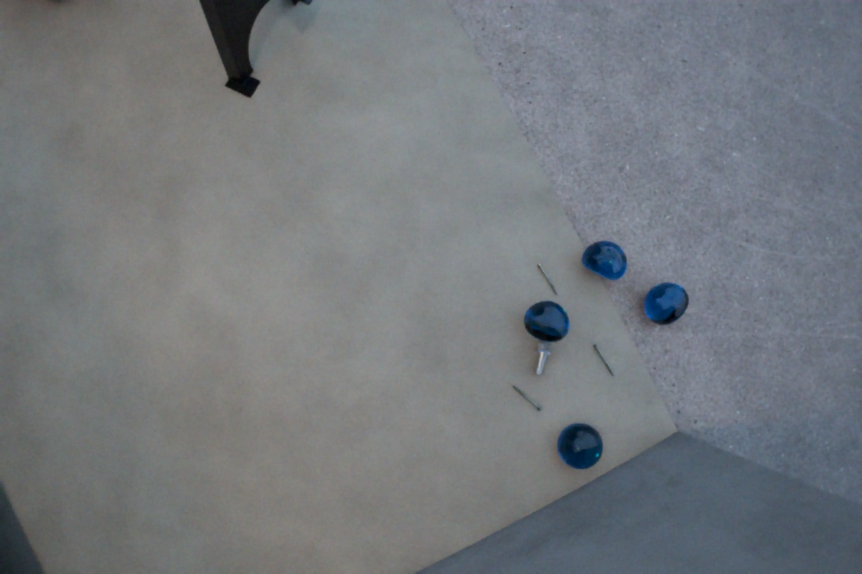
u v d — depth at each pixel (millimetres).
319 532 801
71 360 826
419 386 820
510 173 848
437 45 868
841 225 840
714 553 471
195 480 809
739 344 824
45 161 857
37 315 833
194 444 814
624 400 815
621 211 844
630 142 854
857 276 832
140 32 877
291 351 826
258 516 804
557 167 851
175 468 811
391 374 821
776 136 854
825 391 816
